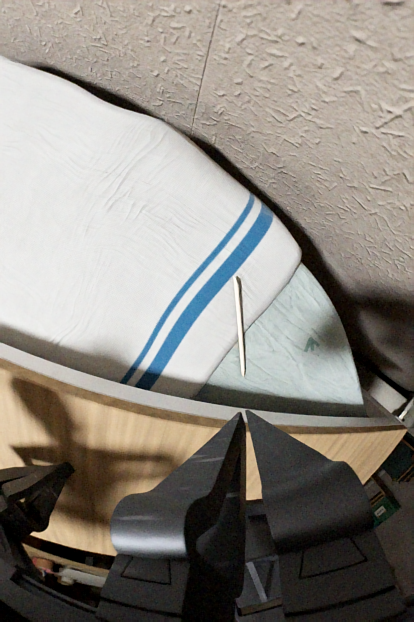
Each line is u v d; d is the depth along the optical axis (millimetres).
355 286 365
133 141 164
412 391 760
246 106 136
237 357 253
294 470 50
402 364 548
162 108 196
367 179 131
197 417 207
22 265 182
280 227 216
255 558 199
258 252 218
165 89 155
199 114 180
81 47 108
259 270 225
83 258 194
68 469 168
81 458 191
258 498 260
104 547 279
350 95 74
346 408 319
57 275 194
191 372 248
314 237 316
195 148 190
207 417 216
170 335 232
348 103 81
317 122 112
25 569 61
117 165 171
